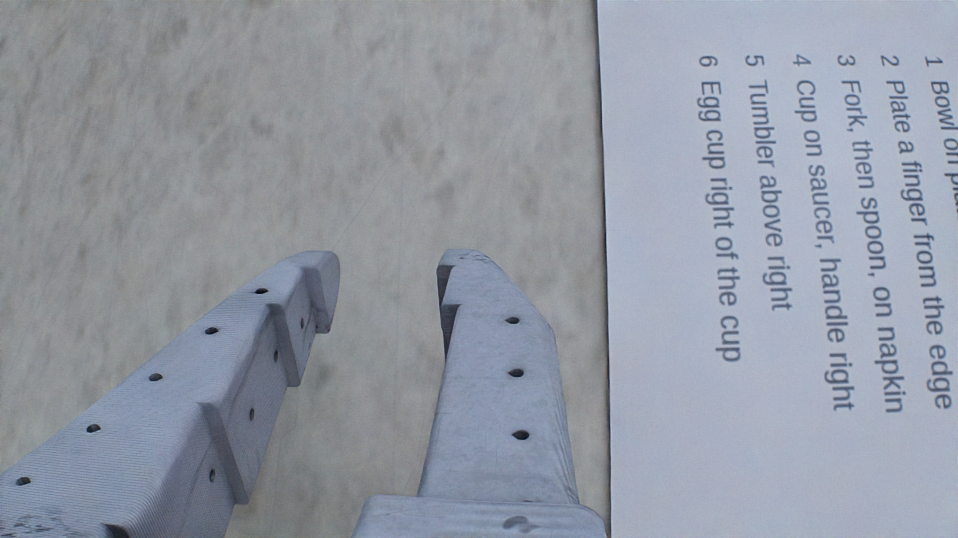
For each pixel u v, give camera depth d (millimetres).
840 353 140
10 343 162
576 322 150
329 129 169
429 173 163
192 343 98
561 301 152
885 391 137
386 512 61
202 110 175
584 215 157
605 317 150
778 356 141
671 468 137
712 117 157
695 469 137
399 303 155
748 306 145
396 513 61
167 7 186
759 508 133
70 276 166
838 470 134
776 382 140
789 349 141
